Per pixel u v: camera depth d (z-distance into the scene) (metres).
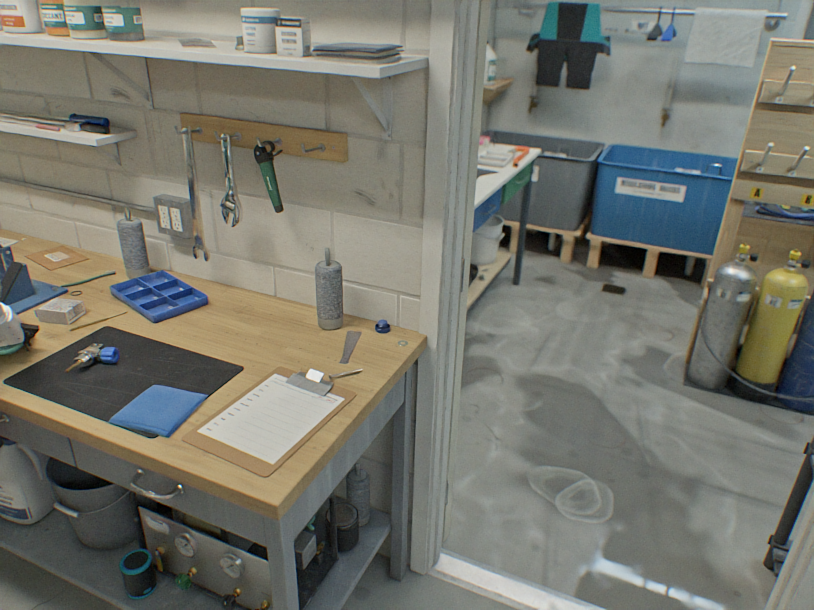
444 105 1.411
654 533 2.284
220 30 1.587
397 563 2.032
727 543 2.252
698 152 4.438
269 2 1.499
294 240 1.761
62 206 2.116
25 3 1.606
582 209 4.377
